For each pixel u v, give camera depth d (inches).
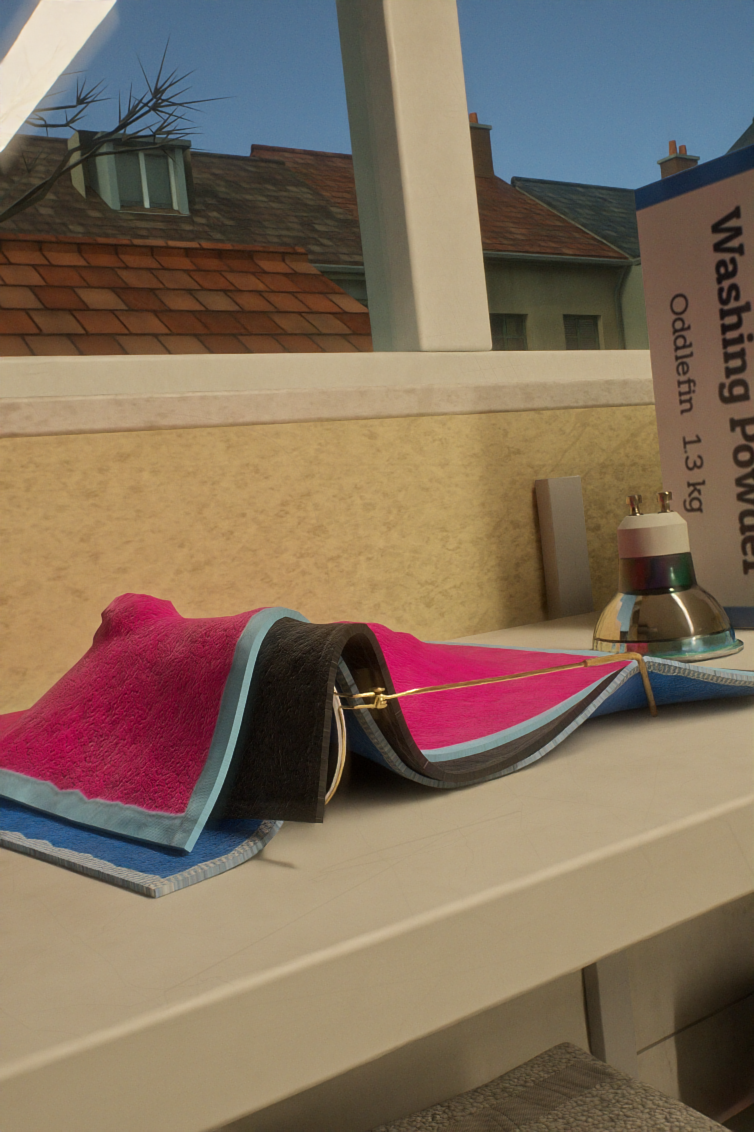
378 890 8.01
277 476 21.19
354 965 7.10
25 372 21.65
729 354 18.93
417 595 22.99
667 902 8.75
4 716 17.01
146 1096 6.30
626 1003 25.44
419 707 13.57
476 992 7.66
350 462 22.13
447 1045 23.22
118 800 10.25
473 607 23.82
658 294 19.98
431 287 27.32
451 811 9.88
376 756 10.46
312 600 21.58
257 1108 6.71
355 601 22.14
